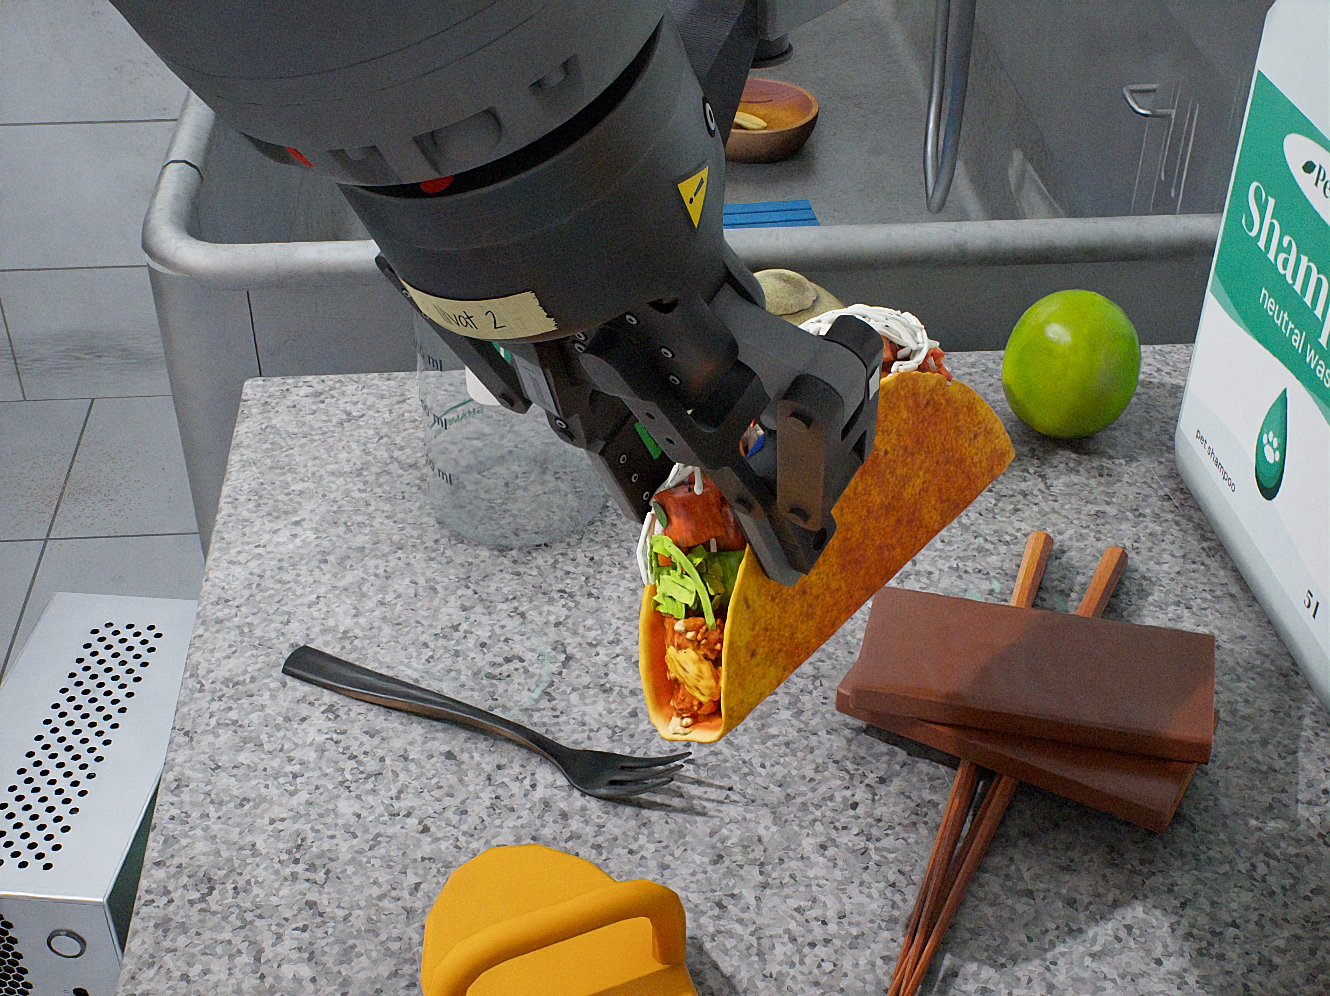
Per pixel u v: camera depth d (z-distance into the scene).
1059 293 0.716
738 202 1.639
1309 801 0.572
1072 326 0.700
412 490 0.706
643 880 0.471
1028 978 0.515
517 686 0.614
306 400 0.757
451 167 0.311
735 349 0.374
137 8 0.284
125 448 2.292
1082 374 0.698
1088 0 1.302
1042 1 1.419
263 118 0.299
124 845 1.218
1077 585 0.660
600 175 0.330
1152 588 0.658
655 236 0.348
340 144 0.300
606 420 0.457
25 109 2.133
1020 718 0.557
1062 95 1.376
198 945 0.523
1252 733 0.597
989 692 0.562
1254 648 0.632
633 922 0.498
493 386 0.459
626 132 0.329
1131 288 0.887
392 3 0.272
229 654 0.627
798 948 0.523
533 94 0.298
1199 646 0.576
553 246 0.337
